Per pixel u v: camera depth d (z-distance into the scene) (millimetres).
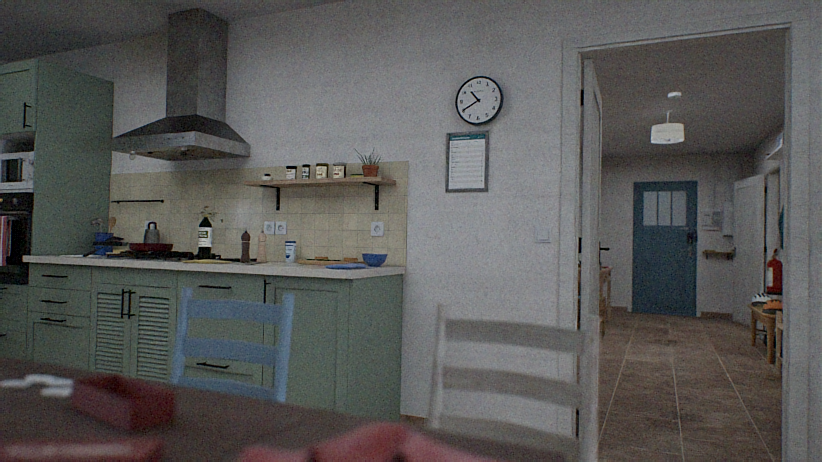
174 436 835
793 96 2428
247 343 1551
